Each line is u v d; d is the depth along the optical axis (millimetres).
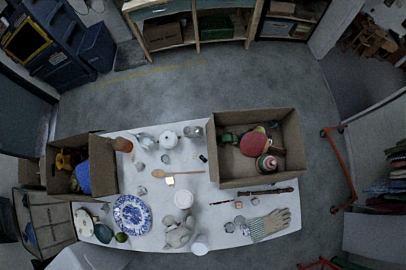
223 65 1843
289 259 1225
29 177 1096
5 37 478
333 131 1567
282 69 1804
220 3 1177
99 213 778
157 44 1678
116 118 1737
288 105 1677
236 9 1810
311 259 1184
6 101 874
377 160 969
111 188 695
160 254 1329
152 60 1913
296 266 1184
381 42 1291
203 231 743
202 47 1935
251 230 701
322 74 1772
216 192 795
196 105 1723
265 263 1243
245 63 1840
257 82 1765
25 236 610
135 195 805
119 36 1950
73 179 708
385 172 833
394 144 727
